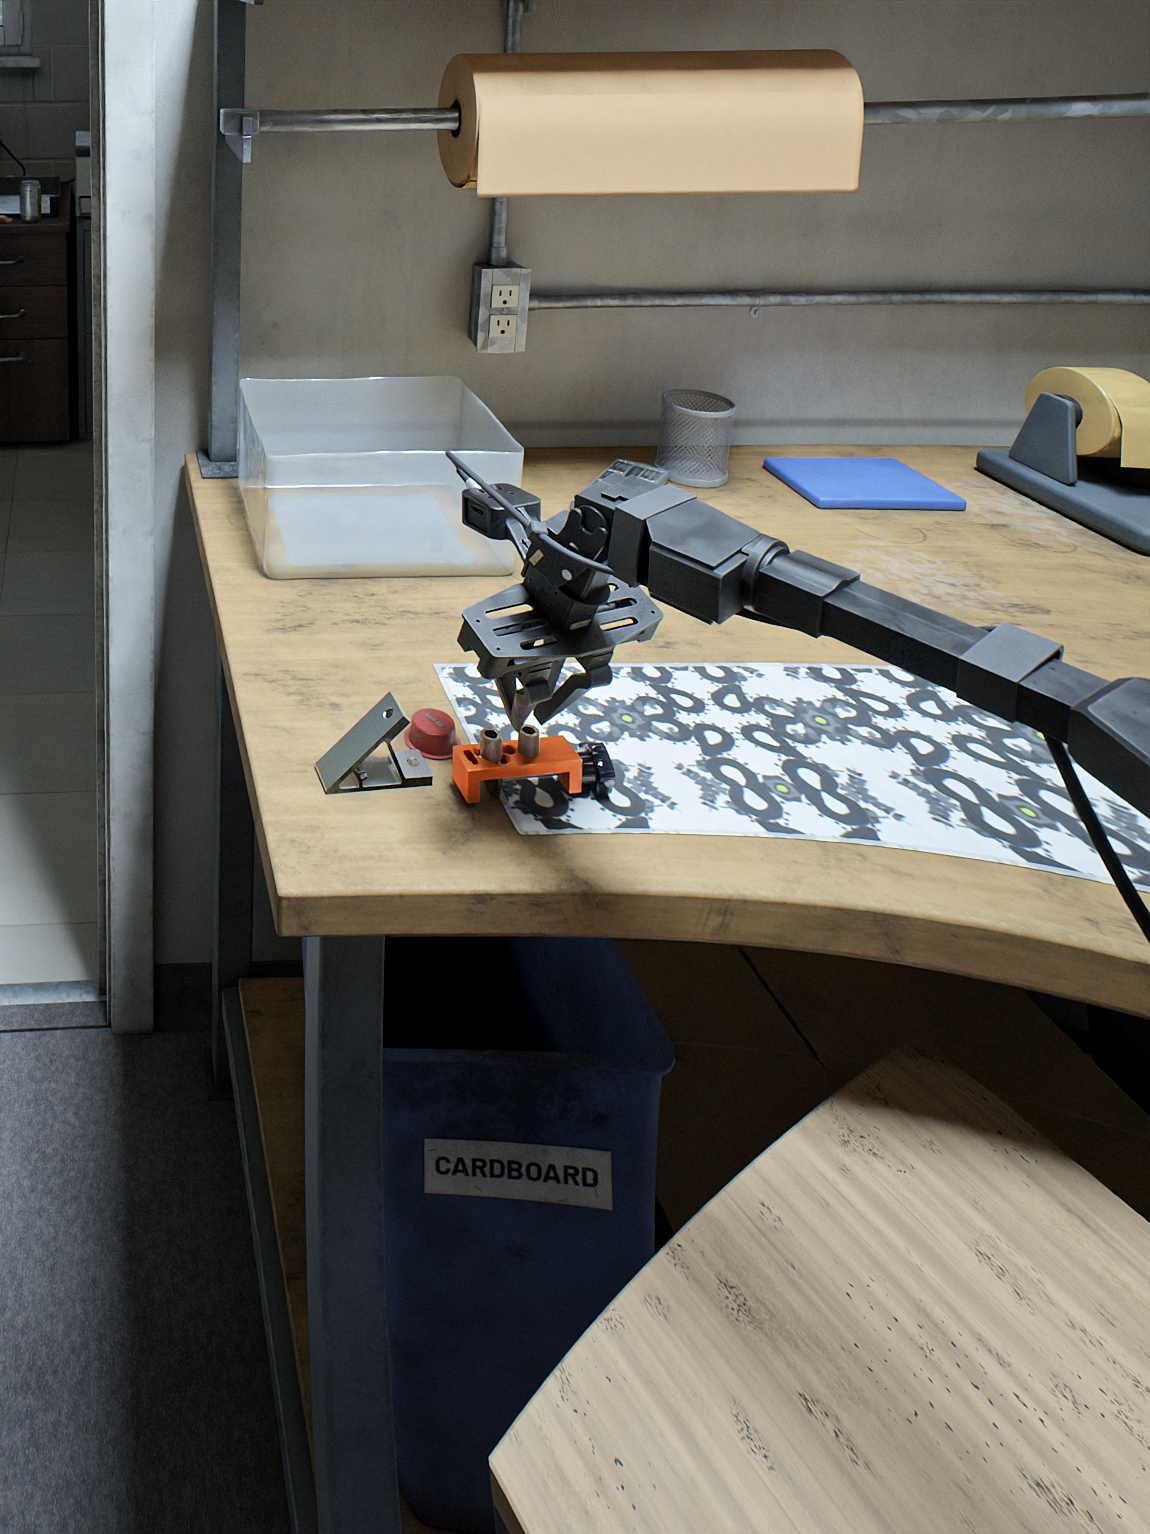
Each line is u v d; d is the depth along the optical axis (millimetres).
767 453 1575
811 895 865
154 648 1653
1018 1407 812
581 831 907
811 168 1256
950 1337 826
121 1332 1474
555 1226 1155
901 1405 796
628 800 940
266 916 1761
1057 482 1444
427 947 1519
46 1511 1378
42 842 2143
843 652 1142
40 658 2687
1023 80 1513
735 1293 814
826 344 1586
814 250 1555
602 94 1245
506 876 864
